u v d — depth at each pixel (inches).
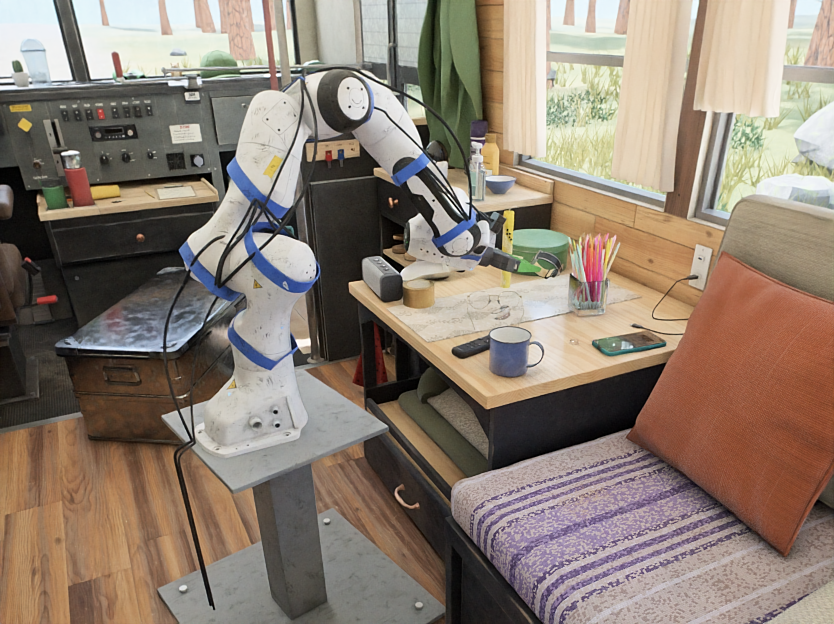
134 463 86.89
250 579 67.92
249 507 78.78
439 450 73.88
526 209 82.13
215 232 46.87
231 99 124.18
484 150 84.40
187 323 90.51
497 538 47.67
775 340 44.40
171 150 124.18
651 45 61.95
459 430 72.13
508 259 63.14
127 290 122.58
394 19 110.75
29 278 97.86
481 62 89.83
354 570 68.84
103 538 74.40
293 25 138.38
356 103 46.96
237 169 46.32
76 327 125.63
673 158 63.90
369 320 74.96
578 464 53.84
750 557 44.21
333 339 110.01
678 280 64.78
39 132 114.29
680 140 63.80
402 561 70.65
